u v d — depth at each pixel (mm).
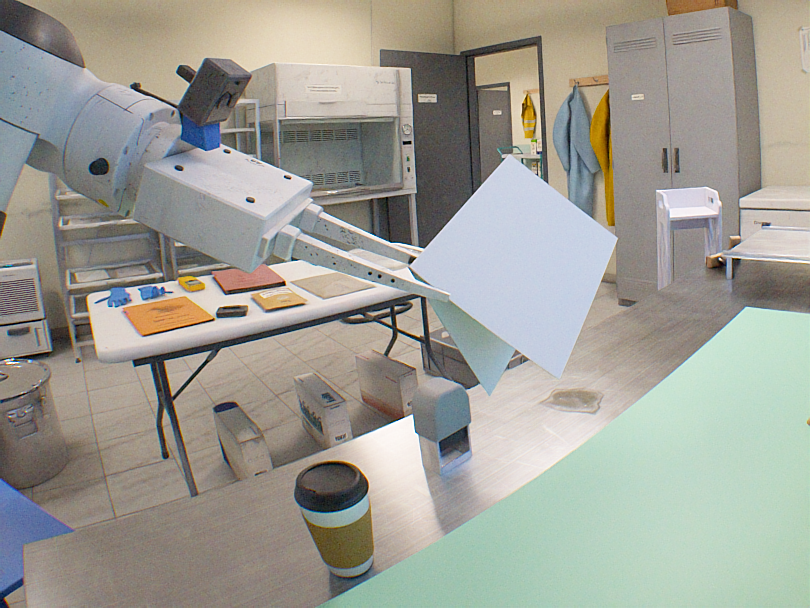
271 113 3330
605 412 664
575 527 429
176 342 1233
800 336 833
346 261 321
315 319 1621
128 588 279
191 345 1266
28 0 2504
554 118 4526
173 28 3308
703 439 566
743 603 304
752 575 334
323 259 317
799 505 413
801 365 723
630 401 690
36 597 229
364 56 4576
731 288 1158
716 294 1128
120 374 2230
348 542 348
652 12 3879
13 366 1424
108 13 2939
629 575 357
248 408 2097
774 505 422
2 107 212
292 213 348
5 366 1406
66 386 1973
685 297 1130
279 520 420
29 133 237
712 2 3168
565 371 805
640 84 3444
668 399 680
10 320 2087
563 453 570
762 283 1167
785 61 3231
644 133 3432
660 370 781
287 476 499
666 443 568
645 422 624
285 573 346
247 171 350
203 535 374
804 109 3156
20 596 719
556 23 4488
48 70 241
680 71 3250
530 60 8742
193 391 2187
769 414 600
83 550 305
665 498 462
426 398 537
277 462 1697
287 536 397
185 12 3376
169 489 1402
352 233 372
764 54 3325
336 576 352
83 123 279
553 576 362
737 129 3032
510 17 4843
